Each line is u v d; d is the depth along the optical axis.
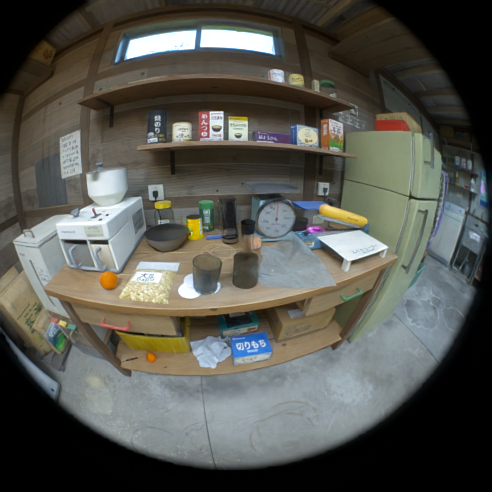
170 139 0.828
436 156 0.422
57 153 0.685
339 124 0.785
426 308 0.698
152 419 0.334
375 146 0.679
